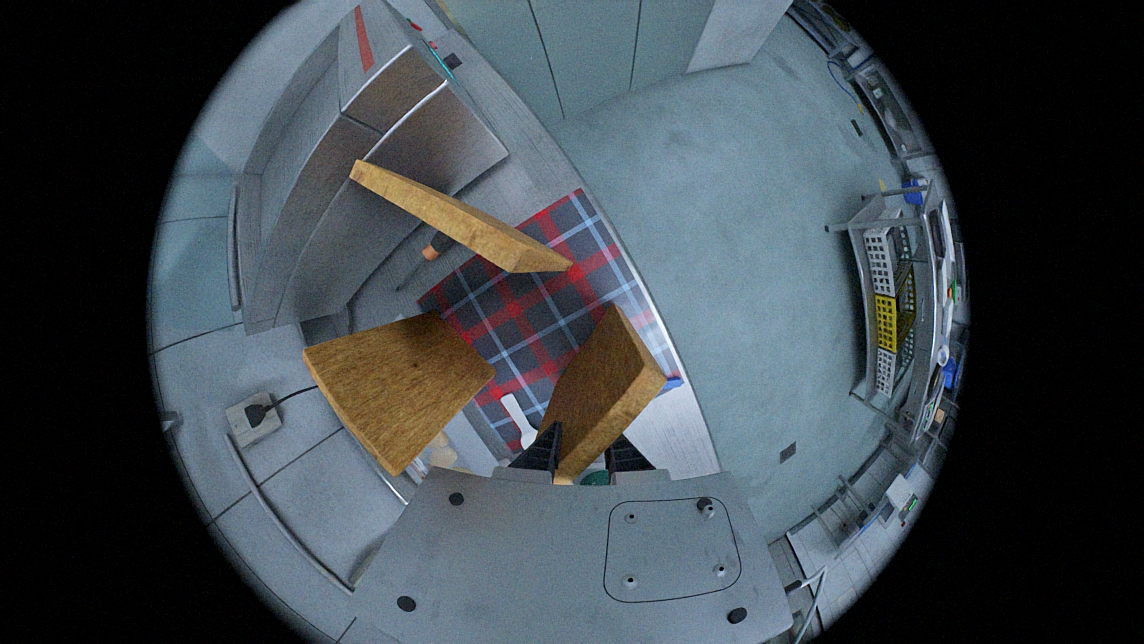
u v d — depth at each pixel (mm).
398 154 199
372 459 399
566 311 369
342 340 211
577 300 364
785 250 963
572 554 57
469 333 400
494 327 391
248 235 195
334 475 305
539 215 350
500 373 403
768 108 792
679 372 359
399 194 117
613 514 72
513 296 377
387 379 228
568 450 133
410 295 408
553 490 85
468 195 361
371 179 118
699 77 845
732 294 1062
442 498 77
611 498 79
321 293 316
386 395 213
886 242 443
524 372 396
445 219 115
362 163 117
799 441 1106
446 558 51
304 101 170
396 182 116
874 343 696
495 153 305
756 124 846
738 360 1109
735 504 63
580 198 337
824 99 593
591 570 50
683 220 1044
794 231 930
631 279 347
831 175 774
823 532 828
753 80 758
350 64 92
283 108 142
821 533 840
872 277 638
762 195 936
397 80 113
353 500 309
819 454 1084
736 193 966
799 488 1156
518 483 89
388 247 363
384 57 89
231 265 162
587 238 346
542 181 342
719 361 1128
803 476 1135
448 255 383
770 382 1093
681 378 360
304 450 272
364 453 391
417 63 108
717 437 1197
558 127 1045
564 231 349
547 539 63
